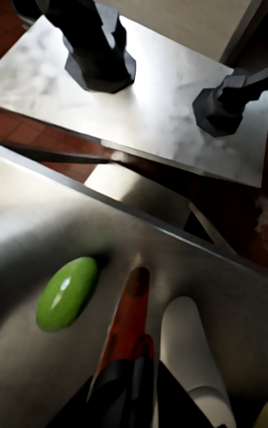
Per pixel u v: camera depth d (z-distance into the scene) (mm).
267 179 1258
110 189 751
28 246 157
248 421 172
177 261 192
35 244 159
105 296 164
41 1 208
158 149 367
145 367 88
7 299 144
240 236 1072
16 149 287
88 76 356
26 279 151
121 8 749
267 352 195
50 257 160
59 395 138
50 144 892
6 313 142
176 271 189
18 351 138
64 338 148
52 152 379
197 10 591
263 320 203
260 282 214
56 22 242
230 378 177
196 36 696
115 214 186
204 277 196
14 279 149
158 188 815
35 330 144
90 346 152
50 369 141
